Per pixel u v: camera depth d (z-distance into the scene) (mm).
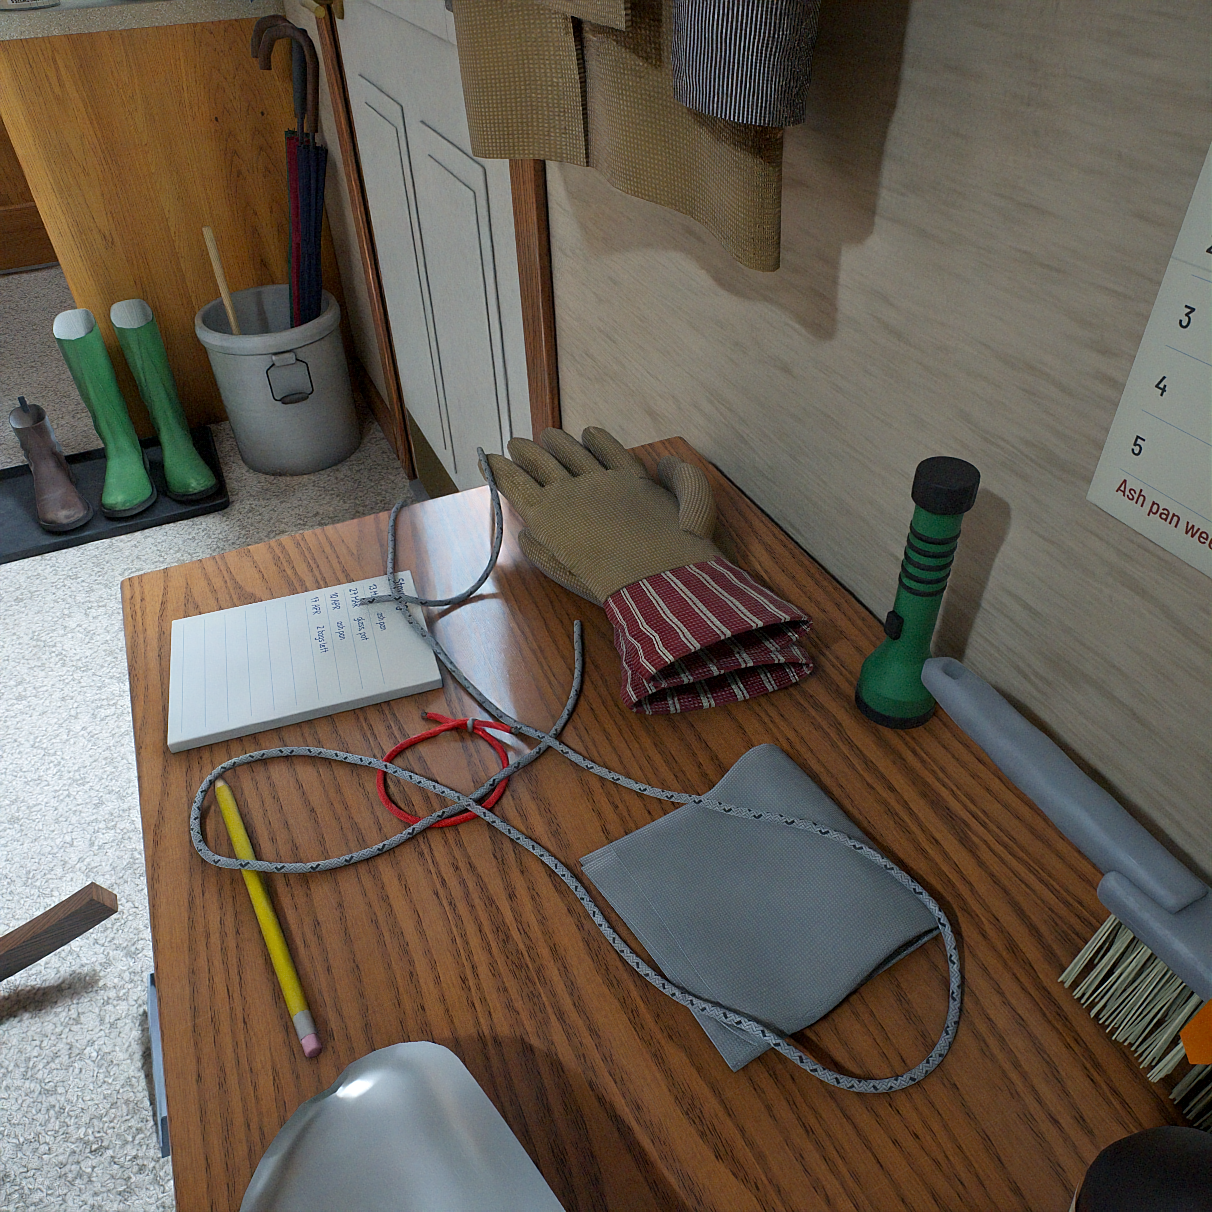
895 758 498
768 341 644
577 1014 395
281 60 2046
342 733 522
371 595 603
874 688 507
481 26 621
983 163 435
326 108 1894
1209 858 430
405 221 1518
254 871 445
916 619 477
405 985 407
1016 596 495
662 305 776
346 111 1706
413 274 1575
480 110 657
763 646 527
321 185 1941
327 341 2108
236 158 2117
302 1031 385
